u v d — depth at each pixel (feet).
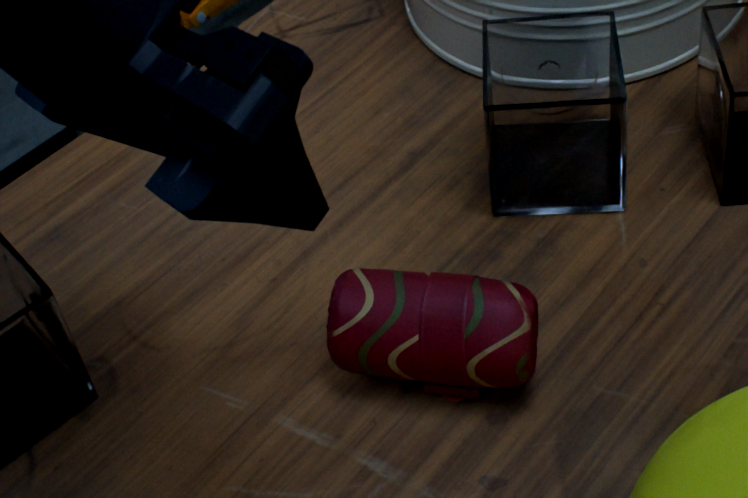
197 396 1.826
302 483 1.681
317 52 2.513
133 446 1.769
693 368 1.752
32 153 6.472
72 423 1.818
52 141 6.549
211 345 1.902
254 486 1.687
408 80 2.395
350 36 2.546
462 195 2.105
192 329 1.935
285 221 1.281
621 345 1.800
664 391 1.727
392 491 1.652
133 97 1.238
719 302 1.844
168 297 1.998
